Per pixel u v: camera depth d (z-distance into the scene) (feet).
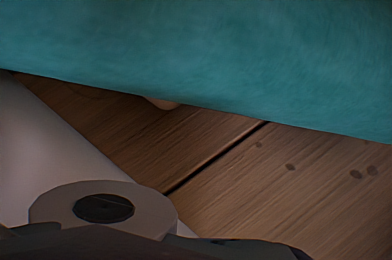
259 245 0.322
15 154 0.827
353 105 1.221
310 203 1.578
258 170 1.592
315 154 1.625
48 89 1.598
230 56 0.947
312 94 1.127
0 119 0.841
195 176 1.569
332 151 1.633
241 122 1.628
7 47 0.761
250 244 0.322
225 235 1.525
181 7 0.844
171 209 0.345
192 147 1.589
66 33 0.772
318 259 1.531
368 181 1.616
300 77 1.073
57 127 0.870
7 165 0.820
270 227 1.545
